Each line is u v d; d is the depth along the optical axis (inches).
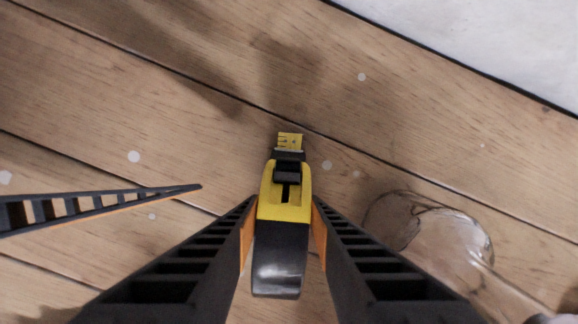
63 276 9.85
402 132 9.66
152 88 9.25
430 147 9.74
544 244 10.25
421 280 2.52
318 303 10.18
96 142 9.36
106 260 9.76
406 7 8.08
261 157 9.59
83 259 9.73
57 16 8.93
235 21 9.12
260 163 9.61
